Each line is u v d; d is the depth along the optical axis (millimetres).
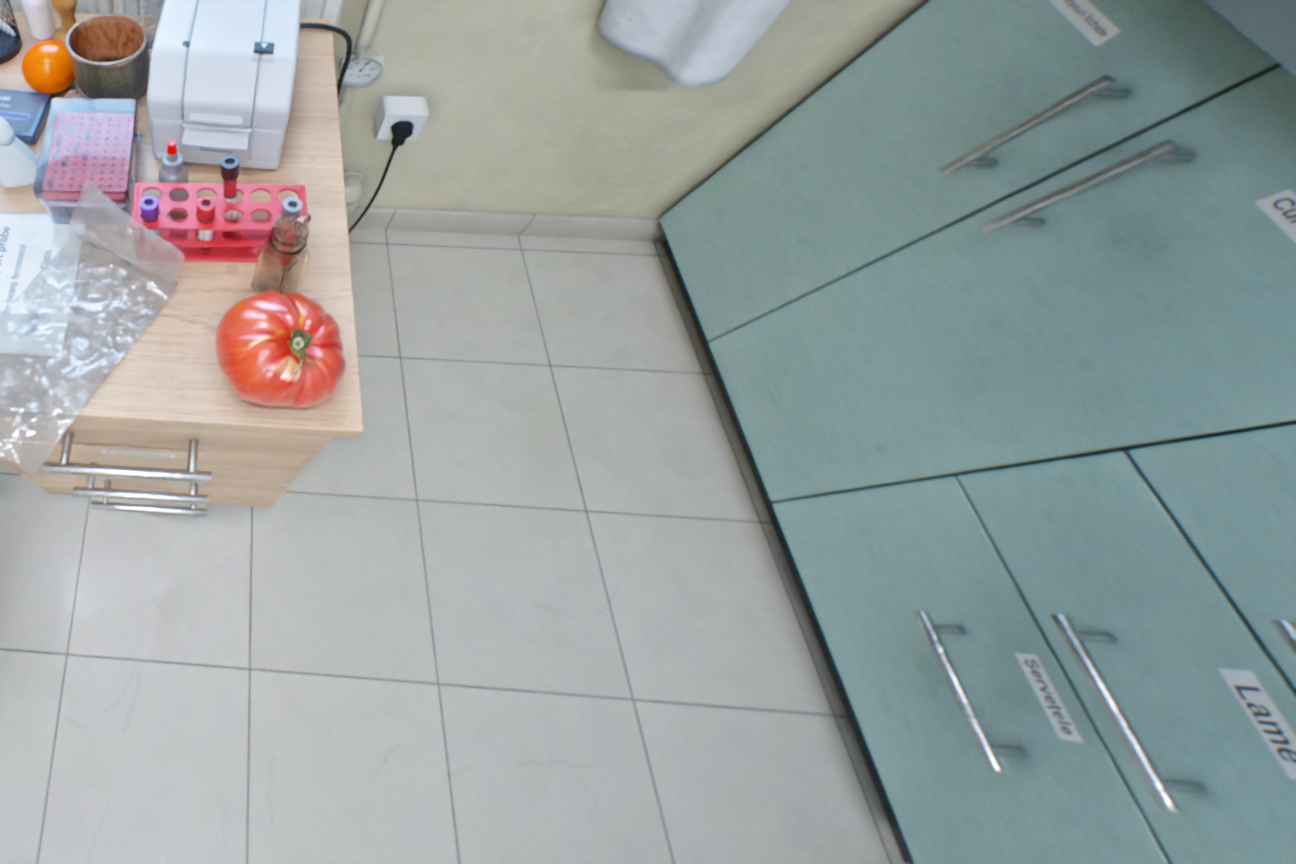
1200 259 616
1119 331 668
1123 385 663
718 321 1197
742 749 975
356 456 1222
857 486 927
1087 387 690
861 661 908
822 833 922
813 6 899
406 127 1098
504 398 1275
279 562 1127
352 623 1075
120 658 1057
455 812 944
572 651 1047
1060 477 708
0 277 601
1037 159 742
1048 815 703
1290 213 565
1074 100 681
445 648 1053
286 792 961
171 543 1148
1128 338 661
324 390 493
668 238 1341
